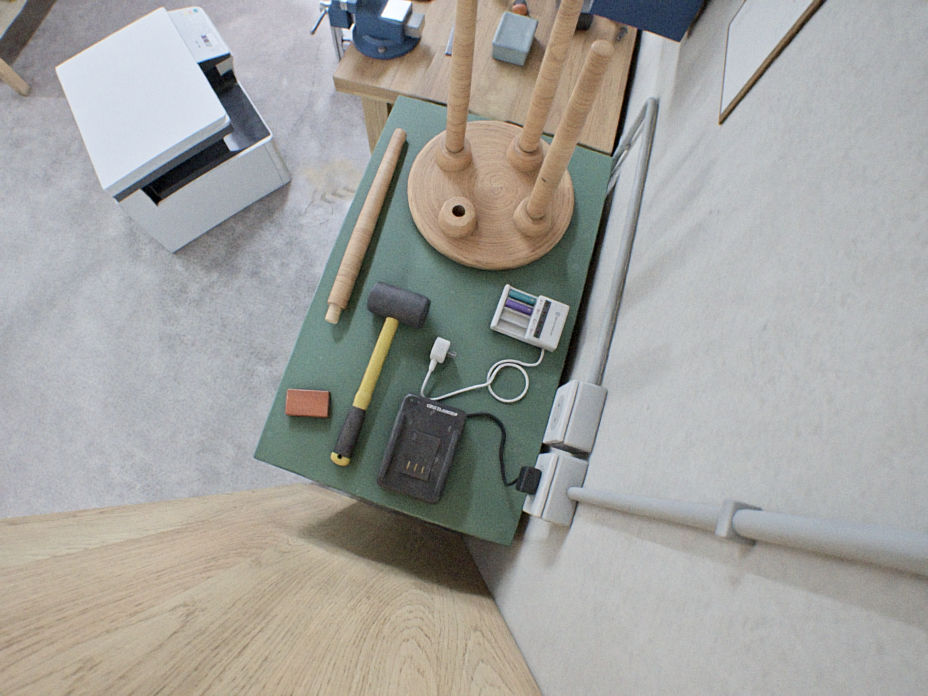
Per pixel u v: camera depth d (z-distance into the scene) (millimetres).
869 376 212
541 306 868
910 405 184
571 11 579
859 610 177
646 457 459
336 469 842
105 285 1891
